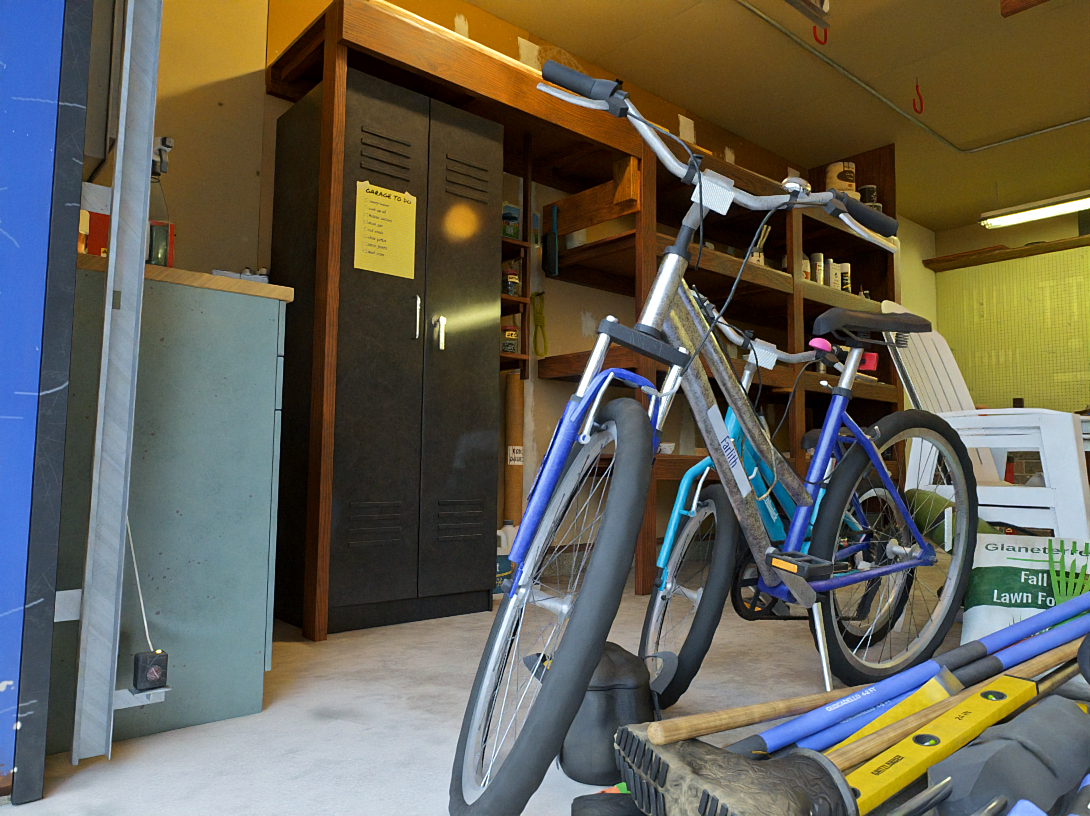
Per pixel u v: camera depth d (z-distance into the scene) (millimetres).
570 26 3635
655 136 1211
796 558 1345
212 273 1626
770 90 4227
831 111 4466
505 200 3530
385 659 2027
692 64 3964
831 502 1601
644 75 4082
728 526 1522
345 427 2356
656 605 1871
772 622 2576
